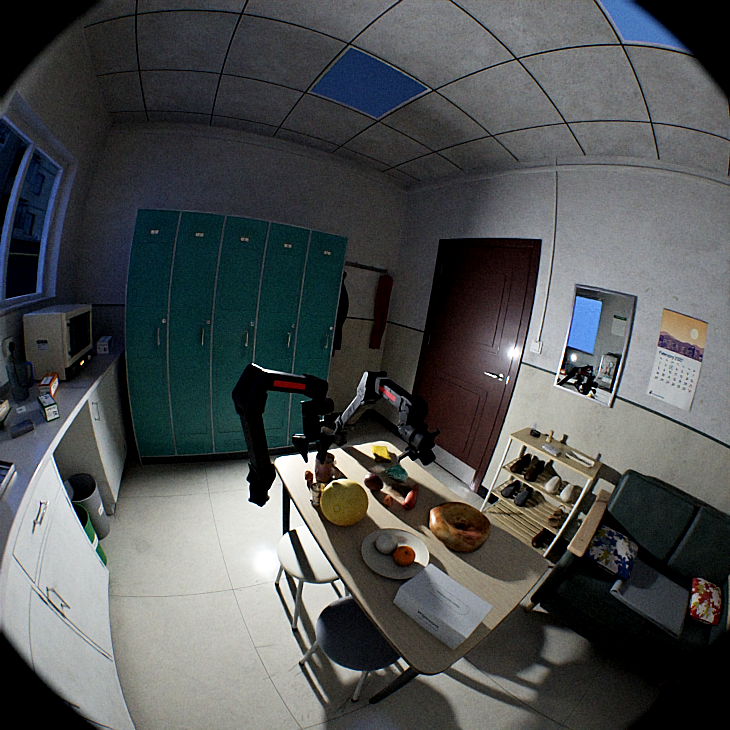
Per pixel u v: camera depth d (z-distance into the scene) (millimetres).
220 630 753
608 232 1225
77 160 824
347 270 2752
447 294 2466
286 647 770
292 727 365
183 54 642
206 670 521
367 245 2785
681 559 515
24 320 658
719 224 476
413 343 2854
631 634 382
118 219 1469
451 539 721
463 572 627
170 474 1685
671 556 595
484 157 1809
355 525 790
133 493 1357
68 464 905
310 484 954
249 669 605
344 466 1105
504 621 944
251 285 1816
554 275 1615
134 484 1437
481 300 2156
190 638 646
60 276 1117
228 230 1612
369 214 2687
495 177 1911
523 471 1641
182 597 843
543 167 1508
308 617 960
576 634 714
